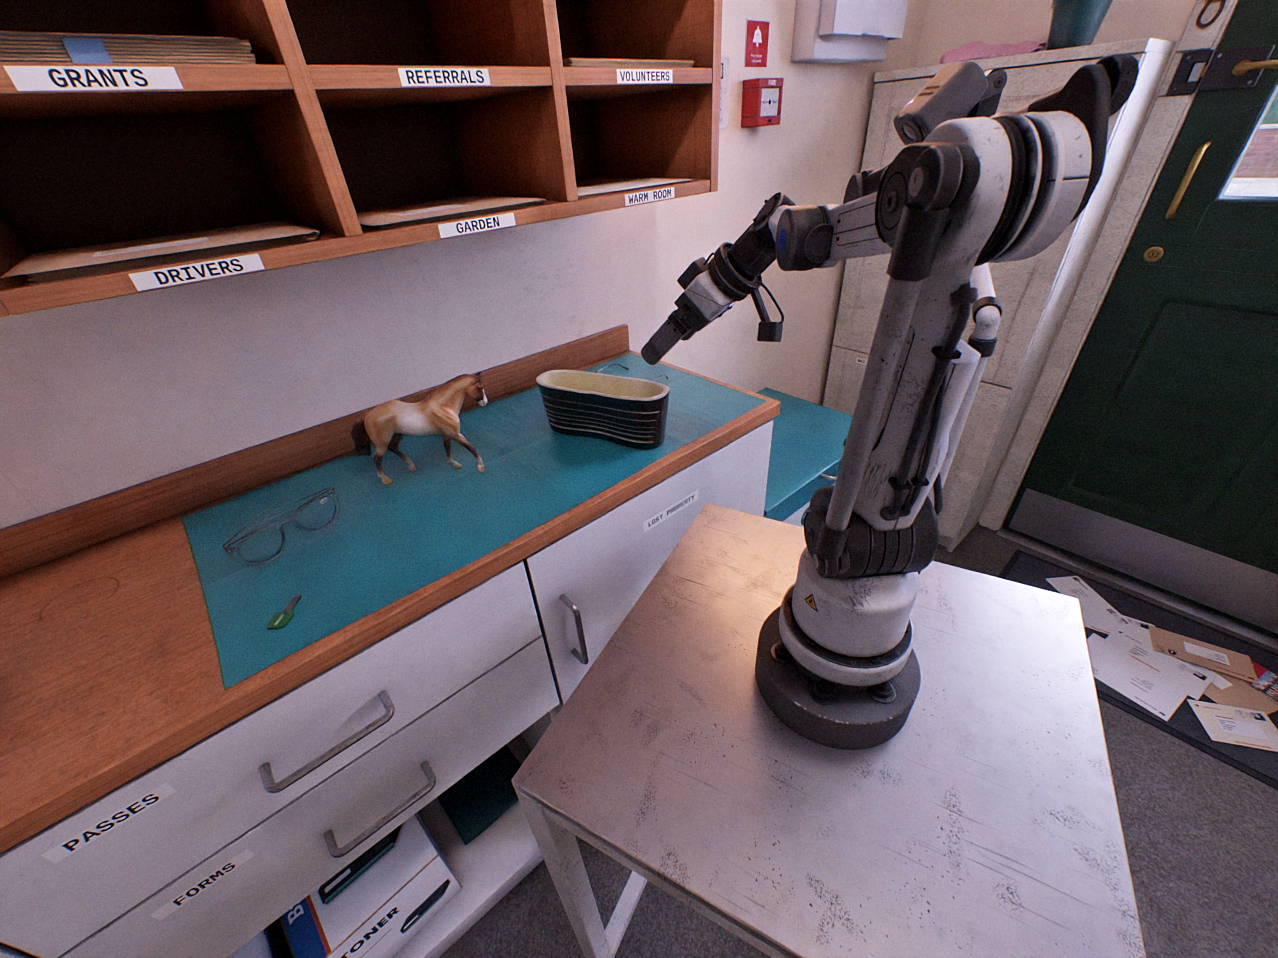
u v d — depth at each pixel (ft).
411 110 2.527
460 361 3.228
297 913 2.887
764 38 3.762
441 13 2.347
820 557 1.235
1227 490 4.702
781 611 1.663
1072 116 0.790
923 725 1.657
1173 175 4.154
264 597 2.015
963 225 0.810
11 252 1.694
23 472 2.161
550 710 2.965
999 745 1.591
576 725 1.730
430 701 2.230
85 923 1.631
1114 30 4.071
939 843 1.389
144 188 2.052
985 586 2.118
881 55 4.399
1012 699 1.711
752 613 2.078
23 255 1.827
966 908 1.273
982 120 0.794
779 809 1.482
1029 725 1.636
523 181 2.417
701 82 2.446
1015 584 2.117
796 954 1.225
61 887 1.540
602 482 2.531
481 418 3.198
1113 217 4.474
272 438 2.716
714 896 1.324
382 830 2.355
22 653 1.859
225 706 1.638
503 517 2.346
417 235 1.908
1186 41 3.807
